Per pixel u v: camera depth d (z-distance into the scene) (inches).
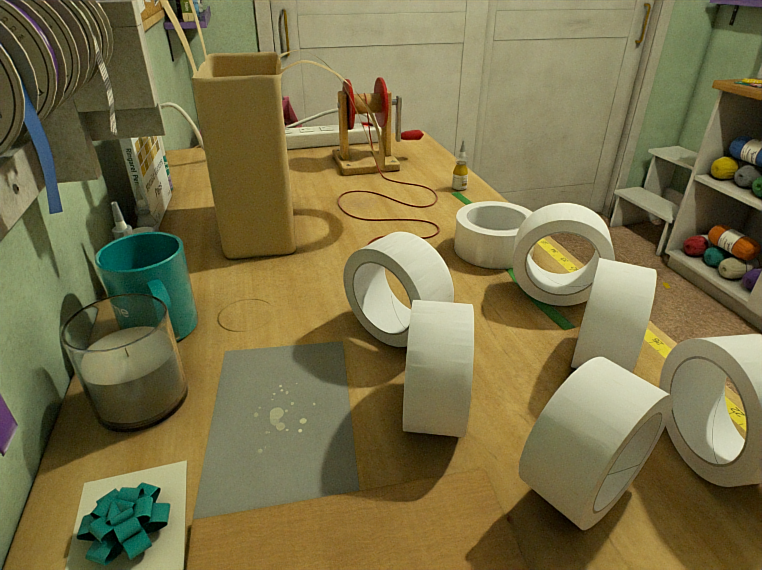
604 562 12.90
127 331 17.63
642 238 104.90
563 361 19.53
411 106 89.48
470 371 14.02
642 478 15.04
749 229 93.47
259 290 23.81
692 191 86.45
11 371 14.77
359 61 83.29
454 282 24.40
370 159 37.93
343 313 22.24
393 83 86.58
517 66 92.21
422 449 15.98
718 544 13.27
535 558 13.00
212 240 28.14
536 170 104.87
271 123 22.93
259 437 16.37
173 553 13.09
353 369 19.16
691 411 16.03
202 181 35.85
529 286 22.58
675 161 97.68
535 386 18.37
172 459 15.64
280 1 75.74
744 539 13.38
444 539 13.26
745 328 78.74
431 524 13.62
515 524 13.81
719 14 94.15
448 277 18.98
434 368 14.13
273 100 22.43
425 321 14.82
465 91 90.40
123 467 15.38
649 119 102.96
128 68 16.18
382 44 82.67
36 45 9.39
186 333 20.63
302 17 77.63
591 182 110.05
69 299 19.82
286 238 26.10
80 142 16.94
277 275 24.96
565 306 22.68
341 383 18.49
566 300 22.41
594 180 109.98
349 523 13.65
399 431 16.60
